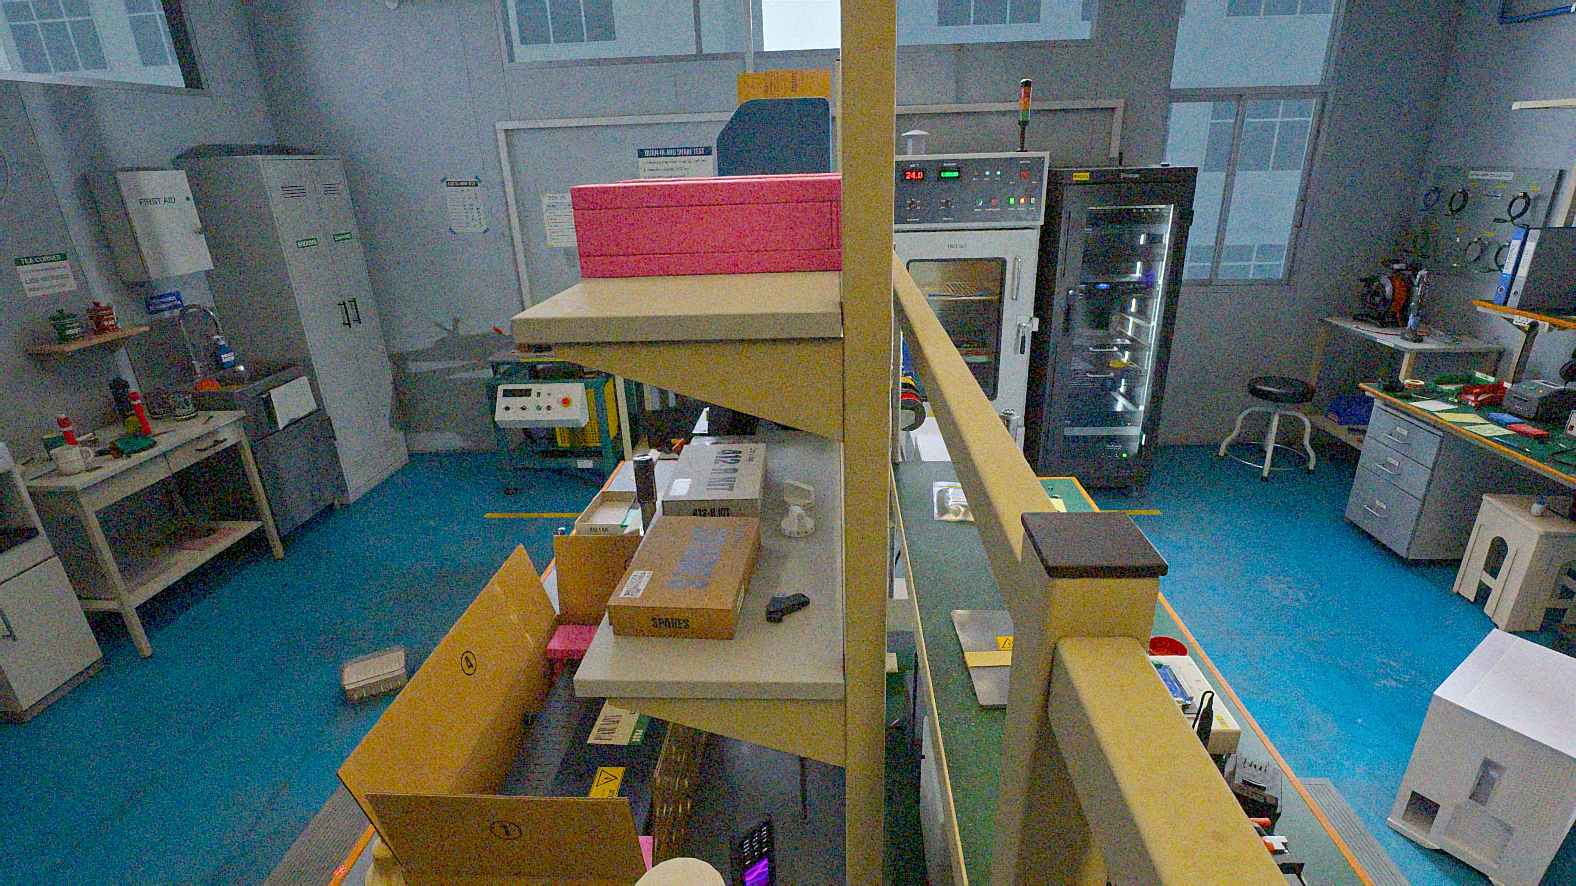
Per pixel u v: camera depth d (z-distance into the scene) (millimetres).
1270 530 3520
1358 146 3897
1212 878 139
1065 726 202
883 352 570
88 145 3086
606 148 4098
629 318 570
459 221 4283
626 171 4138
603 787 1042
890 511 1365
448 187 4216
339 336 4033
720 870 991
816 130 1446
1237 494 3893
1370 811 2021
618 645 749
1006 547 271
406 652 2840
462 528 3807
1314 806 1134
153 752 2371
